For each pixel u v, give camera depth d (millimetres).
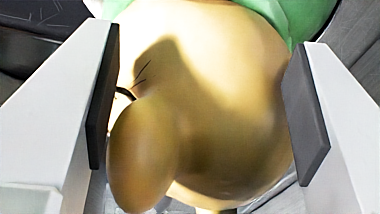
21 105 73
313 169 84
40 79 78
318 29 158
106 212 1126
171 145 97
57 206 57
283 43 123
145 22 112
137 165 87
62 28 245
